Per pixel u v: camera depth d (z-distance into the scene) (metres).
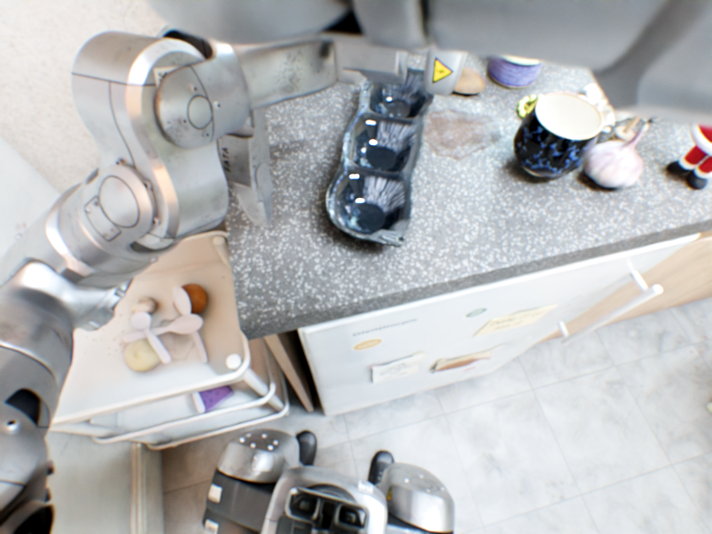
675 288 0.939
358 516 0.378
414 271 0.389
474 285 0.420
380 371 0.732
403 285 0.382
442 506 0.476
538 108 0.429
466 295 0.469
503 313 0.592
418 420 1.182
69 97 0.740
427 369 0.860
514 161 0.460
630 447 1.159
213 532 0.464
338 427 1.169
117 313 0.737
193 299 0.702
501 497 1.092
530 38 0.054
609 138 0.462
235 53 0.203
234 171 0.262
